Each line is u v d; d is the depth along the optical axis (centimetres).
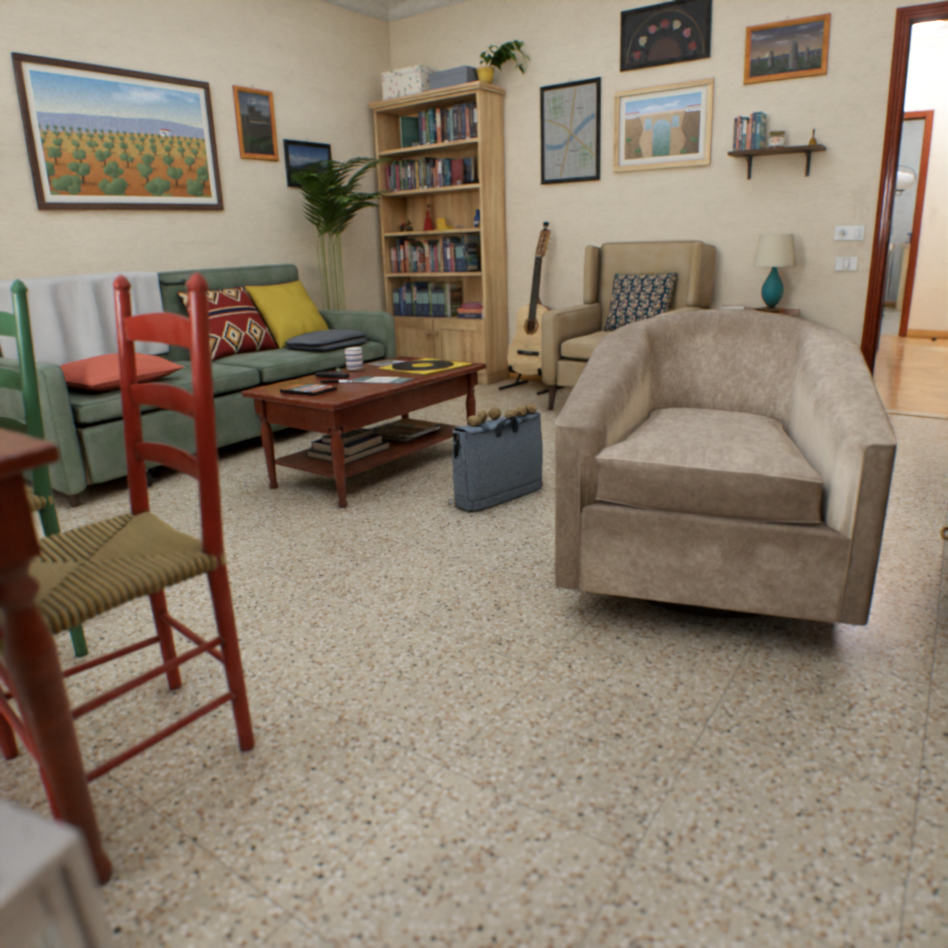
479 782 133.0
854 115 359.4
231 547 244.4
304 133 461.8
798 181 383.8
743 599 167.7
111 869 113.4
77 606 111.2
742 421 197.8
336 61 474.0
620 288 427.0
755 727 144.5
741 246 411.0
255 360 369.3
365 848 118.7
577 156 453.0
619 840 118.3
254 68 422.4
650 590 175.4
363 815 125.9
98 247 362.9
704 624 184.6
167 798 130.9
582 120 444.4
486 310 492.6
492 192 477.3
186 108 389.3
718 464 164.0
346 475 279.1
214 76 401.4
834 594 159.8
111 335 353.8
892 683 156.1
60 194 341.7
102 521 146.2
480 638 182.5
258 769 138.1
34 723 100.0
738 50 382.3
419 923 104.6
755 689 156.9
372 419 284.0
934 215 635.1
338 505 278.4
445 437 327.6
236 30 407.9
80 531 142.7
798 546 159.4
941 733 139.3
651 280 418.5
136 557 129.1
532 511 267.3
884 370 513.9
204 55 393.9
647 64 410.8
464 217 512.9
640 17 406.4
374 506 278.5
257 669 172.0
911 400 419.6
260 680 167.5
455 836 120.6
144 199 378.1
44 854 49.3
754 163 394.3
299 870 114.6
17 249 330.6
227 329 383.8
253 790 132.6
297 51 446.3
